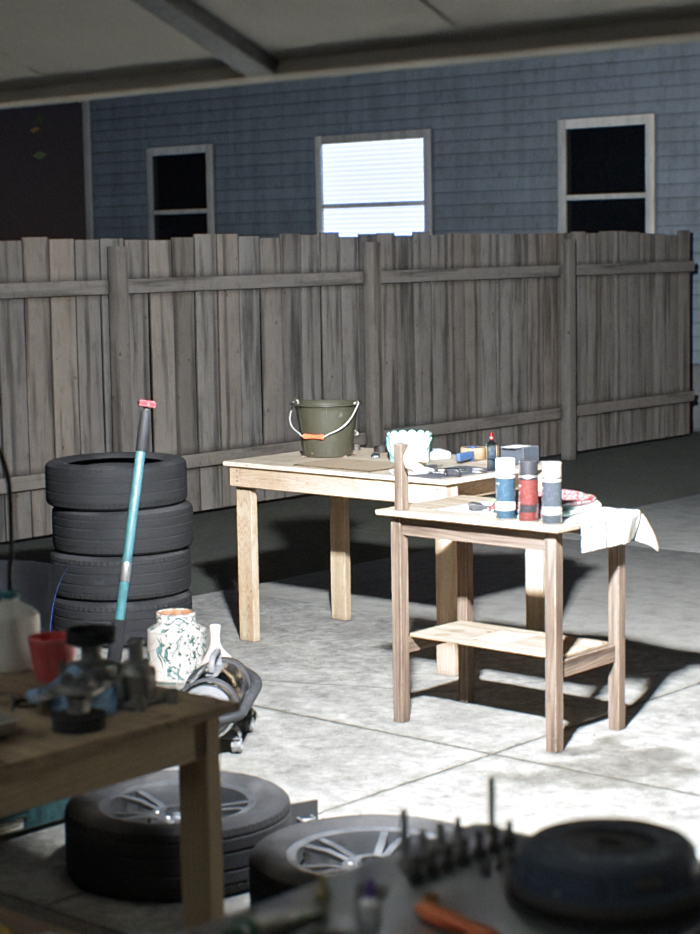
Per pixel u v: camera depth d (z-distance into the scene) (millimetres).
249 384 12926
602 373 16056
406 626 6951
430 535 6814
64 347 11711
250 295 12881
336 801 6000
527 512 6505
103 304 11916
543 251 15328
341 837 5066
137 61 4164
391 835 5076
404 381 14138
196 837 3957
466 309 14635
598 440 16072
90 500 8288
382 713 7122
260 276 12875
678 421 16994
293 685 7603
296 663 8004
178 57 4082
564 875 2451
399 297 14036
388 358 13979
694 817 5763
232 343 12781
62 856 5497
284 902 2544
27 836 5690
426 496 7668
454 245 14477
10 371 11409
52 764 3605
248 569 8434
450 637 6895
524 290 15174
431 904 2455
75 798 5367
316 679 7701
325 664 7975
